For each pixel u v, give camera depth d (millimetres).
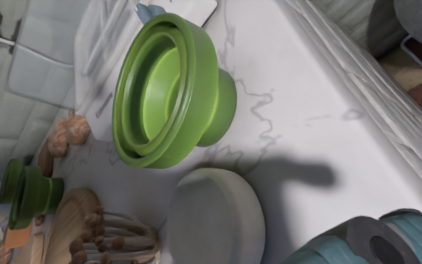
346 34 745
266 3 209
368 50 899
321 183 152
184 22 173
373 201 132
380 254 57
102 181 405
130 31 291
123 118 228
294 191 163
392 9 768
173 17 181
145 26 214
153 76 245
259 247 164
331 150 151
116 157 381
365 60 622
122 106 232
